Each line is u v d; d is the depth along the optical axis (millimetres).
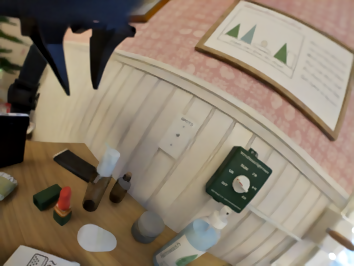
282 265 187
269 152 254
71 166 254
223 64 302
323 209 172
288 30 217
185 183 315
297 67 217
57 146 285
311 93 204
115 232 194
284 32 223
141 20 401
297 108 230
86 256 114
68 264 72
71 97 517
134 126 372
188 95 326
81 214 179
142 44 394
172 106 338
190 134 307
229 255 254
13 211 83
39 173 173
